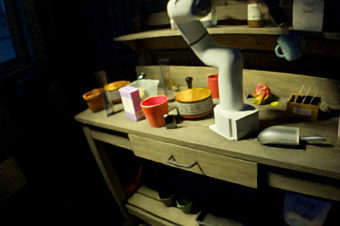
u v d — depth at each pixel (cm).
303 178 68.2
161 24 121.8
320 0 73.5
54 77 125.7
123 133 89.2
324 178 65.5
